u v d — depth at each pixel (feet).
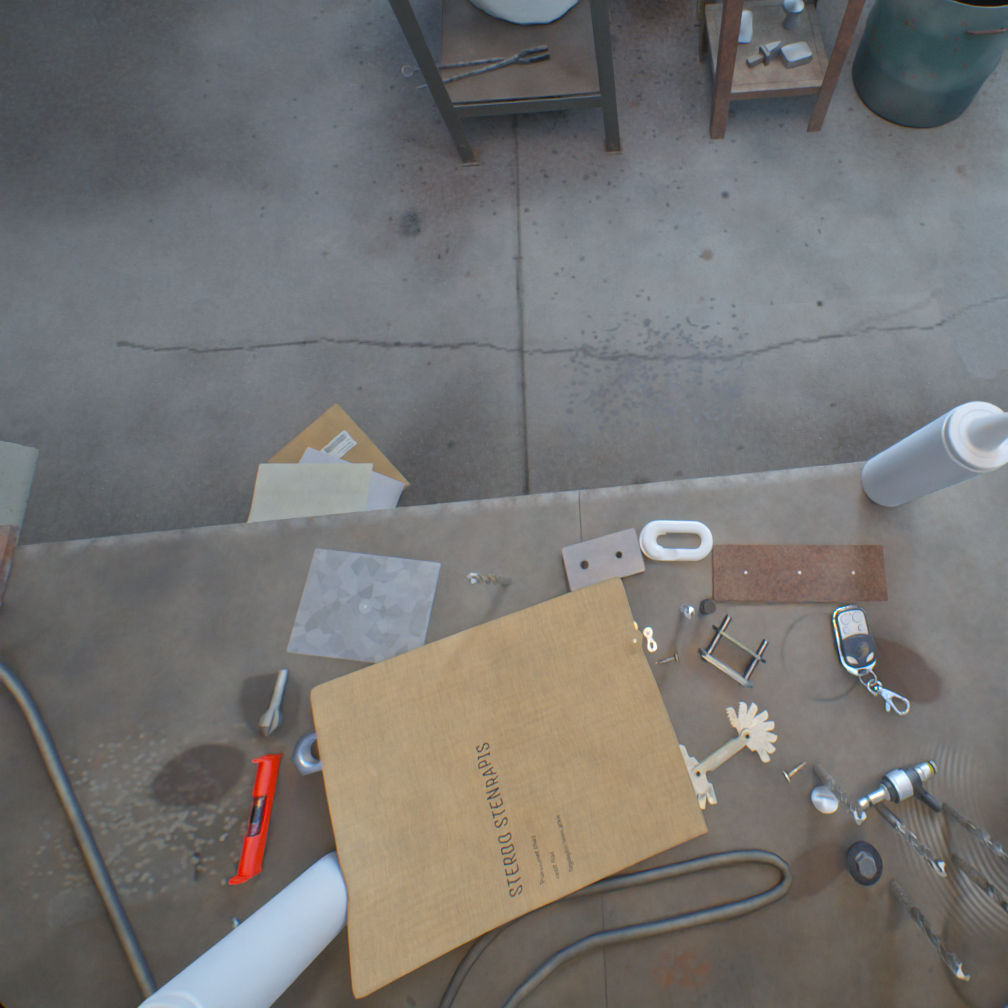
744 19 5.573
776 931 1.591
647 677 1.752
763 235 5.610
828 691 1.765
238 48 6.227
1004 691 1.768
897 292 5.443
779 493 1.940
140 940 1.579
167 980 1.554
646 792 1.664
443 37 5.353
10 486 4.703
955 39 5.019
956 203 5.733
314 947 1.366
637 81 6.144
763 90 5.428
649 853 1.618
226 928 1.587
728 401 5.120
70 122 5.926
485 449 4.979
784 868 1.609
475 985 1.554
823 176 5.813
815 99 6.093
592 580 1.830
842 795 1.451
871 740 1.727
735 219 5.660
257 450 4.962
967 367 5.229
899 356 5.256
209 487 4.867
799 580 1.840
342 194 5.712
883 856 1.643
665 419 5.069
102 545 1.876
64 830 1.651
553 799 1.657
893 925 1.597
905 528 1.909
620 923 1.593
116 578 1.847
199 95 6.043
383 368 5.187
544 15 5.276
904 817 1.670
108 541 1.879
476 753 1.691
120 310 5.331
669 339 5.288
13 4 6.364
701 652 1.744
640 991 1.552
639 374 5.188
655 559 1.857
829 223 5.655
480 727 1.711
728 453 4.985
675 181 5.782
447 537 1.890
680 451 4.987
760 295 5.423
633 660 1.765
